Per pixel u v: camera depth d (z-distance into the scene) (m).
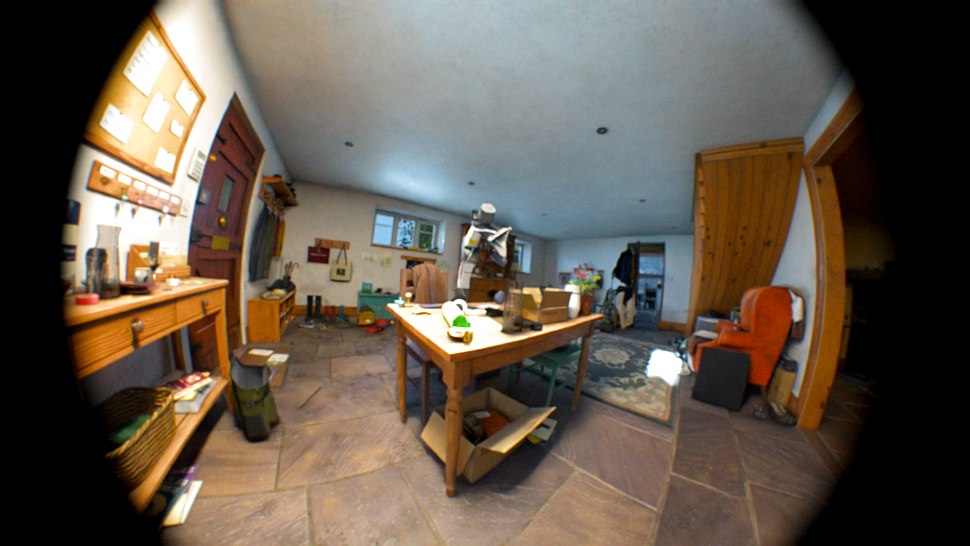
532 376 1.831
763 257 1.127
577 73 0.882
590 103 1.097
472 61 0.902
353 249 3.210
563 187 2.573
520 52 0.812
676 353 2.053
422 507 0.525
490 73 0.987
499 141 1.747
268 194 1.673
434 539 0.398
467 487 0.650
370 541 0.341
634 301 3.946
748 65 0.367
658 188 2.005
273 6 0.343
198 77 0.320
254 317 1.455
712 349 1.130
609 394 1.415
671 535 0.289
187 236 0.573
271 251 1.922
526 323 0.845
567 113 1.249
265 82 0.764
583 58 0.770
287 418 0.773
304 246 2.688
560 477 0.696
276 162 1.706
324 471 0.561
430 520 0.473
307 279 2.735
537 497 0.597
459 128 1.589
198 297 0.457
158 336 0.238
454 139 1.761
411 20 0.622
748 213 1.076
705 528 0.252
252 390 0.587
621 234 4.528
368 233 3.362
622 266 4.374
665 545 0.264
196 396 0.394
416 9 0.565
